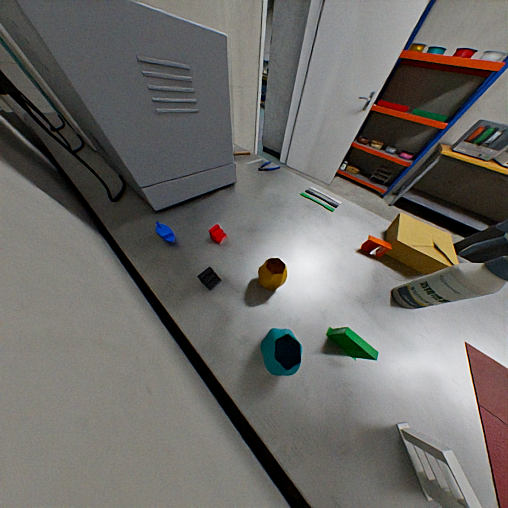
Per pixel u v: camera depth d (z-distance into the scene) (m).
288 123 2.246
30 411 0.056
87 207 0.422
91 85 0.189
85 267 0.167
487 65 1.311
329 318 0.263
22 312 0.079
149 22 0.193
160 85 0.234
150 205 0.349
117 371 0.101
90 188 0.384
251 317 0.244
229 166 0.436
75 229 0.226
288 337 0.223
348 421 0.184
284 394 0.191
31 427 0.053
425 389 0.218
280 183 0.560
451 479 0.144
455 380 0.231
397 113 1.798
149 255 0.288
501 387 0.233
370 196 2.371
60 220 0.205
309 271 0.321
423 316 0.293
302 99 1.927
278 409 0.182
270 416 0.177
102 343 0.108
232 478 0.117
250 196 0.473
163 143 0.283
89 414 0.070
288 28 1.721
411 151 2.201
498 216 2.025
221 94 0.307
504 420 0.208
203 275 0.247
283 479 0.189
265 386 0.193
